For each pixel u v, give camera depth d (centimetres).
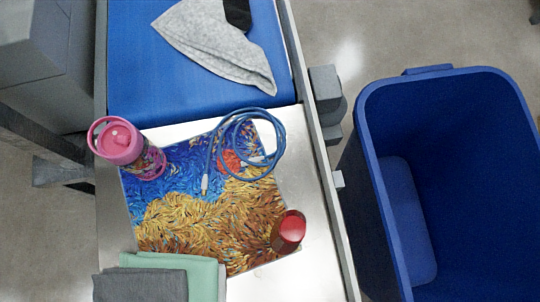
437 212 124.7
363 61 158.6
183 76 68.5
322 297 55.6
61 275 130.1
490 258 97.6
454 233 115.3
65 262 131.7
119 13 73.8
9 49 50.5
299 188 61.3
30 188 141.4
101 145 48.3
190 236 58.8
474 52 160.2
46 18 55.5
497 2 170.5
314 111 59.3
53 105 71.0
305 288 56.1
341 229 53.0
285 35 71.7
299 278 56.6
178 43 70.4
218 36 66.4
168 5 74.2
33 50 52.3
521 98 80.1
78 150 82.3
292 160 63.0
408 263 129.1
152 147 54.9
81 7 70.9
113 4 74.7
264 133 64.7
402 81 81.7
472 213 104.5
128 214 60.1
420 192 135.1
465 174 105.9
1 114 55.0
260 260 57.4
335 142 79.6
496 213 93.4
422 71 83.8
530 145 78.4
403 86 83.4
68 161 78.2
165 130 65.1
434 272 127.8
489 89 87.8
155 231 59.1
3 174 143.4
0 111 54.8
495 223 94.2
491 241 96.6
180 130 65.1
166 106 66.5
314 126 58.8
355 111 79.8
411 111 99.6
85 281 129.4
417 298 110.8
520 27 165.4
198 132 64.9
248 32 71.6
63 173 83.9
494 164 92.2
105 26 73.3
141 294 53.4
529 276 81.9
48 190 141.0
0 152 146.7
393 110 96.5
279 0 74.6
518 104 80.6
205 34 67.3
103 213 60.3
